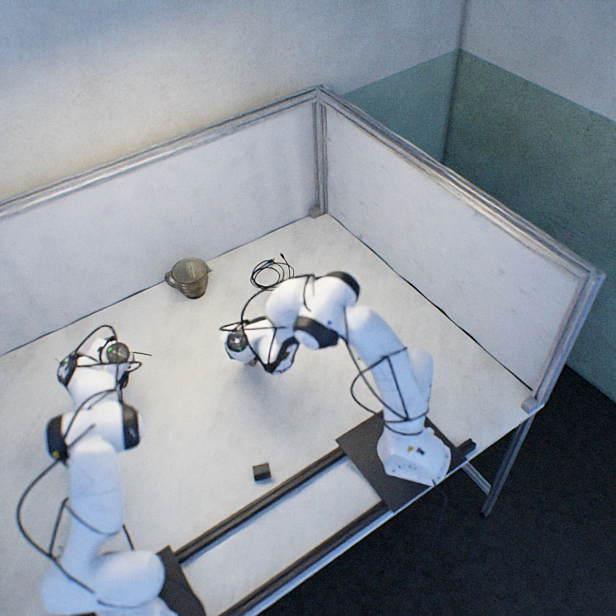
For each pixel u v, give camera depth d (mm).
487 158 2973
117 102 1973
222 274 2436
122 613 1282
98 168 1936
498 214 1700
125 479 1833
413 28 2552
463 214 1895
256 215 2495
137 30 1871
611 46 2193
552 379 1835
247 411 1984
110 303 2335
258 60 2194
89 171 1924
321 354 2136
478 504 2677
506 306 1919
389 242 2356
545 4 2334
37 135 1883
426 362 1582
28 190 1868
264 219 2542
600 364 2976
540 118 2600
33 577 1644
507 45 2568
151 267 2343
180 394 2041
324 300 1430
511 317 1923
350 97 2575
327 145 2423
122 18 1823
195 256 2447
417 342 2157
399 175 2098
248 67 2187
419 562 2515
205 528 1720
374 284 2365
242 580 1618
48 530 1733
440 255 2106
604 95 2304
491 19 2575
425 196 2020
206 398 2026
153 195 2143
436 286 2216
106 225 2112
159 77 2007
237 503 1767
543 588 2426
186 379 2083
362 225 2481
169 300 2347
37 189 1864
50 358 2169
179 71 2037
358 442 1849
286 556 1657
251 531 1708
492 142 2896
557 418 2961
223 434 1928
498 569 2483
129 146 2094
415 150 1936
